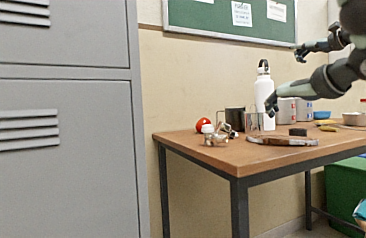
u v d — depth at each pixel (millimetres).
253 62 1091
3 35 283
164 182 821
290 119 892
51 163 311
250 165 350
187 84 915
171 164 887
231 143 536
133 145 368
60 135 316
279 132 689
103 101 343
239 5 1018
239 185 368
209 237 984
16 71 290
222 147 491
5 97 285
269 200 1167
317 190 1374
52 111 309
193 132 802
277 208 1198
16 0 287
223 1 976
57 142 312
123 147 359
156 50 847
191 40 920
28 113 296
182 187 913
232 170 351
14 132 290
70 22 319
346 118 774
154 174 853
